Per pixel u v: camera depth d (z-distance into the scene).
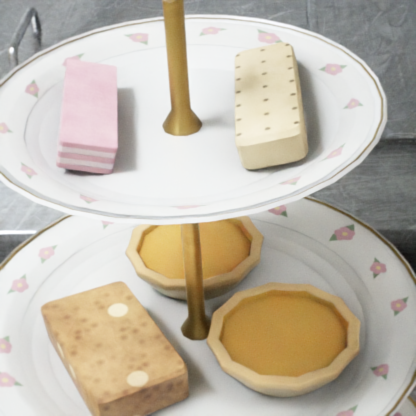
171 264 0.472
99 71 0.402
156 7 0.986
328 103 0.392
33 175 0.349
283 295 0.449
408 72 0.850
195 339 0.447
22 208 0.720
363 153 0.345
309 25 0.869
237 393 0.419
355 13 0.954
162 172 0.363
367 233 0.489
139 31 0.440
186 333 0.448
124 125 0.392
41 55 0.422
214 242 0.484
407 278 0.460
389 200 0.708
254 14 0.961
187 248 0.421
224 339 0.428
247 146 0.352
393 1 0.975
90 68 0.403
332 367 0.406
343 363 0.407
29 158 0.363
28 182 0.343
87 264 0.493
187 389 0.414
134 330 0.427
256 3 0.983
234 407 0.412
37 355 0.441
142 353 0.415
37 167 0.358
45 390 0.422
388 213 0.695
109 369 0.408
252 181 0.355
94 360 0.413
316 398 0.414
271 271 0.485
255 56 0.402
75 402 0.418
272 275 0.483
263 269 0.487
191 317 0.445
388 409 0.393
